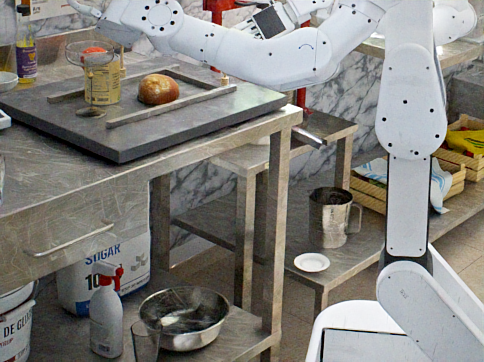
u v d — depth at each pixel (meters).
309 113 3.172
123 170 1.949
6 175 1.871
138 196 2.007
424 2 1.953
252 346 2.537
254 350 2.542
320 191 3.003
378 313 2.469
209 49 1.682
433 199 3.450
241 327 2.617
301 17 2.272
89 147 2.006
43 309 2.602
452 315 2.151
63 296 2.581
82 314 2.580
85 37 2.578
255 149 2.832
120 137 2.024
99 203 1.917
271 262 2.532
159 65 2.520
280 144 2.414
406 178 2.083
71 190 1.837
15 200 1.774
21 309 2.264
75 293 2.552
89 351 2.442
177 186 3.102
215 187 3.268
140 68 2.480
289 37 1.652
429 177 2.092
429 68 1.945
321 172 3.735
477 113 4.320
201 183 3.200
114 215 1.961
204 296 2.627
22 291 2.264
